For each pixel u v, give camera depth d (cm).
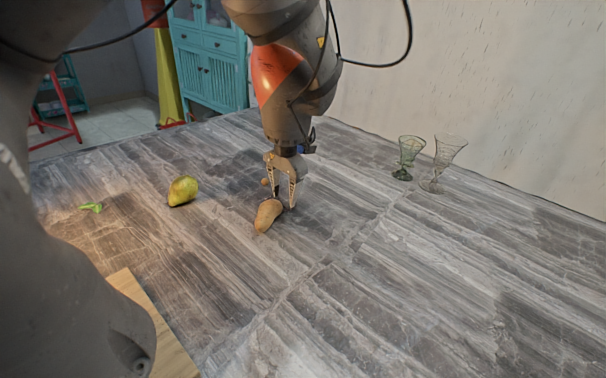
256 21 37.6
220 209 75.7
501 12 82.4
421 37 98.8
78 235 64.6
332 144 113.8
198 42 219.7
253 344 47.6
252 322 50.7
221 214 74.1
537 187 91.6
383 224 75.5
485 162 99.6
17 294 23.7
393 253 67.1
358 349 48.2
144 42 356.7
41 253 25.1
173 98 286.5
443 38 94.3
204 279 57.4
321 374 44.6
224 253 63.4
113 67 369.5
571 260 69.4
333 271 61.4
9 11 20.5
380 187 90.2
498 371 46.9
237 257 62.7
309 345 48.1
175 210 74.1
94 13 23.9
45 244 25.7
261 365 45.0
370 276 61.0
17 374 27.4
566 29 74.2
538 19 77.3
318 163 100.2
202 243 65.3
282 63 48.5
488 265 66.1
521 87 85.3
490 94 90.9
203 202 77.6
